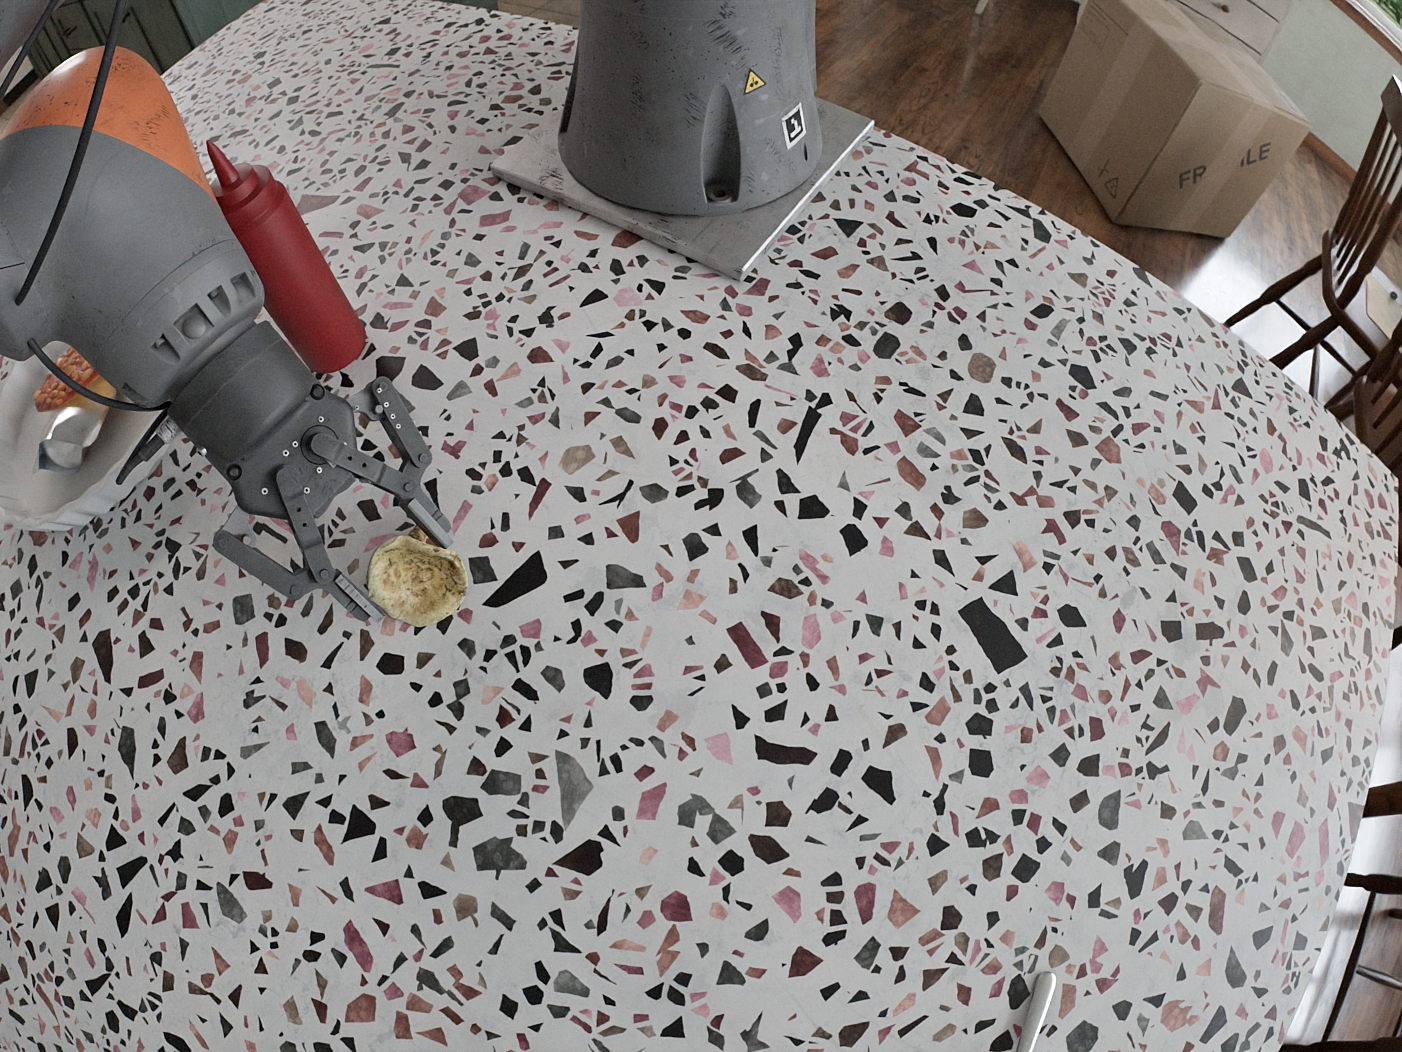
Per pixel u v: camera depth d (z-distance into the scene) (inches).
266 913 13.62
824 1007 13.30
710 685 15.80
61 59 56.22
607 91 17.43
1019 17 77.08
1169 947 13.41
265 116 24.00
